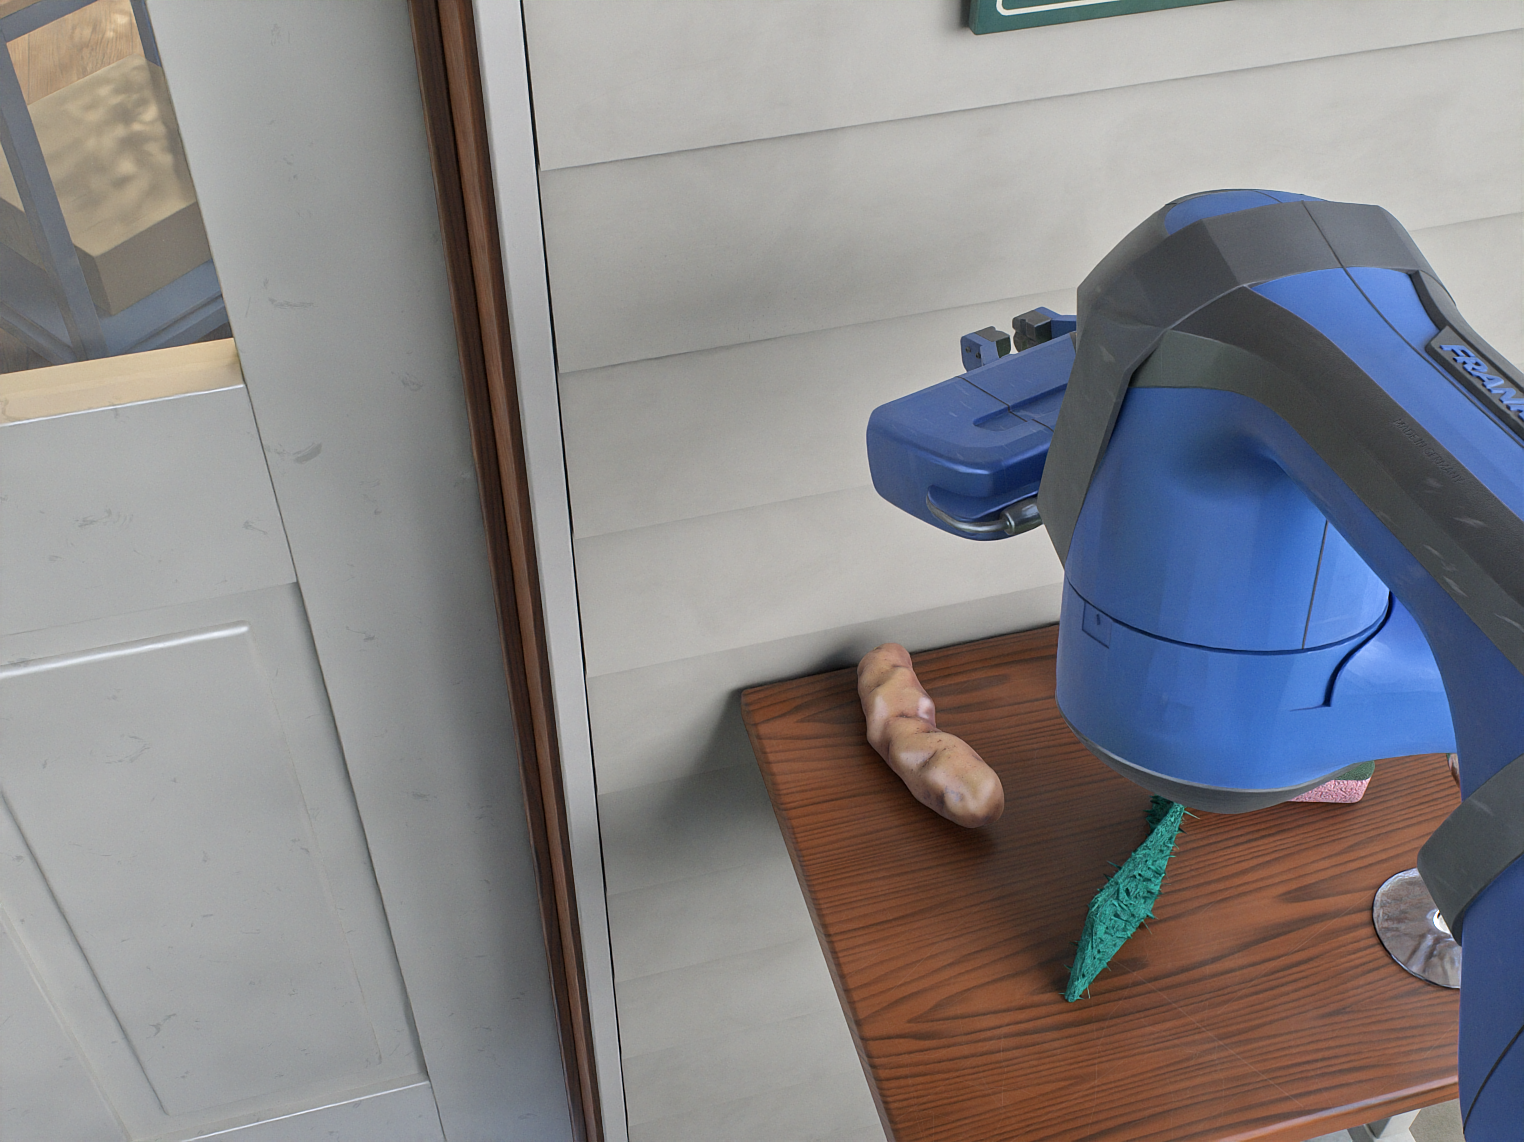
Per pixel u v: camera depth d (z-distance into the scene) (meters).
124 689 1.112
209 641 1.102
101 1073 1.429
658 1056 1.373
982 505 0.644
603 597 0.973
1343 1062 0.893
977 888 0.960
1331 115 0.866
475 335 0.940
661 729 1.070
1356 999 0.917
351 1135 1.588
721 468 0.922
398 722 1.198
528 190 0.764
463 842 1.316
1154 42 0.800
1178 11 0.793
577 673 1.004
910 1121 0.868
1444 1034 0.904
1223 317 0.452
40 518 0.990
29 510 0.984
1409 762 1.022
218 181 0.869
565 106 0.743
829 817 0.991
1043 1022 0.906
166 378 0.965
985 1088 0.881
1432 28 0.836
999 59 0.784
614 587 0.970
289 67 0.837
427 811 1.277
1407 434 0.402
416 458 1.033
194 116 0.841
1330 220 0.470
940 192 0.833
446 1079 1.561
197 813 1.217
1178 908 0.953
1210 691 0.501
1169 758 0.515
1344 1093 0.881
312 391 0.977
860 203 0.825
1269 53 0.821
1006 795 1.003
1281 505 0.473
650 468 0.909
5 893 1.234
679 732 1.077
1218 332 0.451
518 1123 1.657
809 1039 1.416
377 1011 1.474
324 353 0.961
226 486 1.010
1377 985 0.923
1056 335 0.759
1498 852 0.354
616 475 0.906
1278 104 0.852
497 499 1.030
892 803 0.998
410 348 0.974
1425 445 0.398
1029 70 0.792
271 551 1.055
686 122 0.763
